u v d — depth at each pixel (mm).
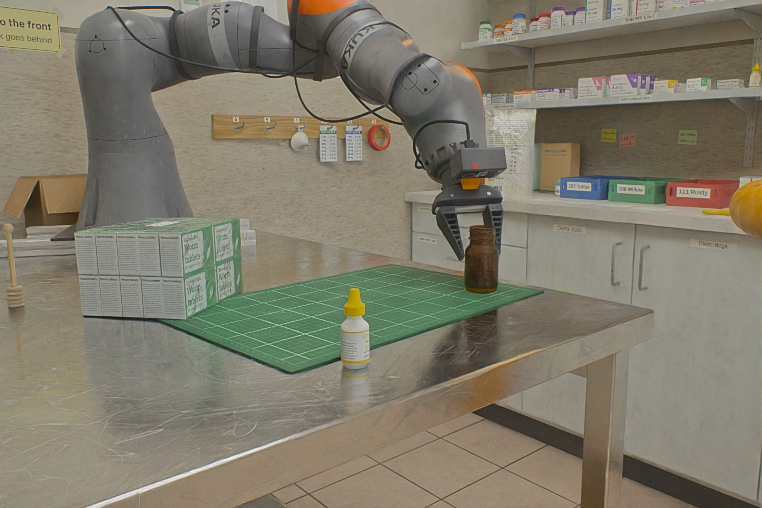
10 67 1718
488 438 2424
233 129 2140
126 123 1260
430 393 559
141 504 400
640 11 2159
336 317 779
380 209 2619
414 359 633
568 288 2154
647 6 2137
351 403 528
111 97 1237
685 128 2288
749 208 896
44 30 1759
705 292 1808
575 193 2350
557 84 2668
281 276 1029
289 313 798
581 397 2164
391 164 2627
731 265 1746
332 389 558
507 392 631
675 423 1919
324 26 1146
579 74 2585
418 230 2688
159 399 539
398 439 541
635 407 2014
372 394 546
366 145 2531
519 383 642
